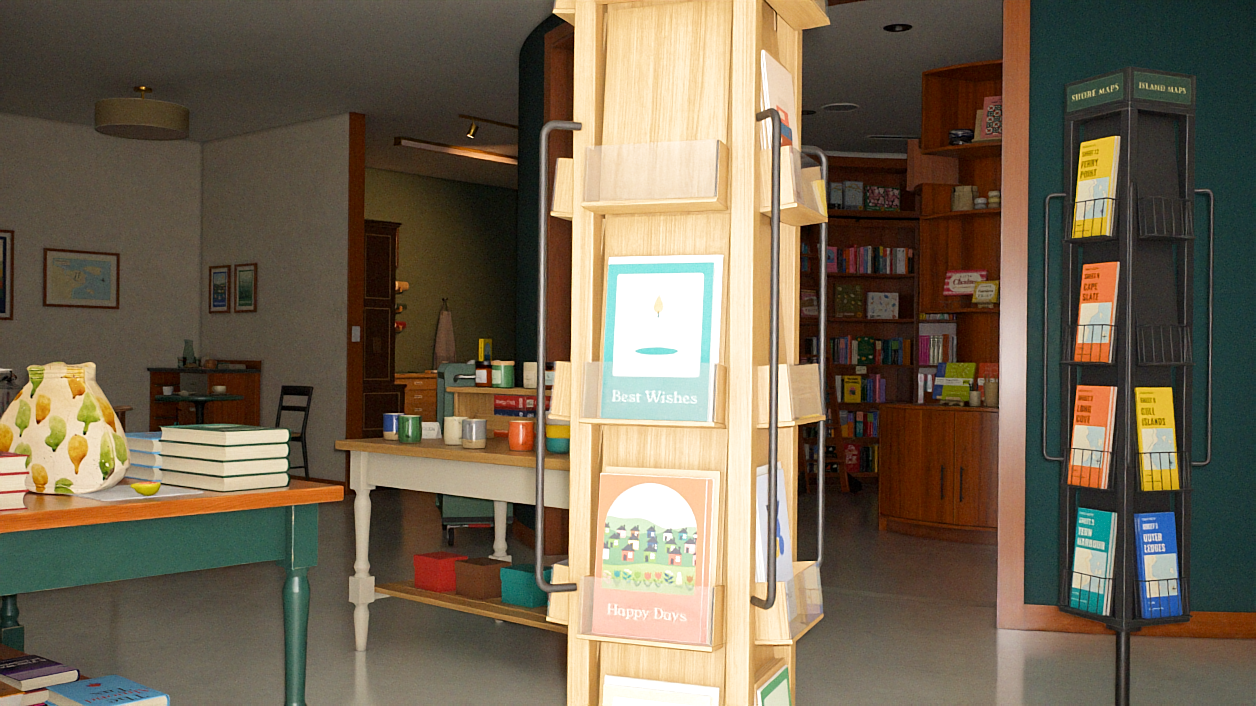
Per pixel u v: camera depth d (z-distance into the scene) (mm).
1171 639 4669
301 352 9594
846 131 9769
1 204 9358
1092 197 2898
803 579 1410
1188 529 2883
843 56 7362
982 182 7585
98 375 9928
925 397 8575
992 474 6987
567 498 3690
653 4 1389
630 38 1389
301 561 2615
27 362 9510
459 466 4014
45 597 5237
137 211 10162
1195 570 4707
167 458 2635
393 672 4059
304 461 9271
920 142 7811
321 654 4292
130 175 10115
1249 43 4699
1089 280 2928
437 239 12540
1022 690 3920
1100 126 2921
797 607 1479
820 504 1528
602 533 1369
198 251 10572
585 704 1384
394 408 9591
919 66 7591
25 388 2451
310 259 9523
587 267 1386
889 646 4505
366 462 4337
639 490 1359
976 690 3914
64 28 6916
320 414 9421
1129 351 2764
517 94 8525
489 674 4047
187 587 5496
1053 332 4792
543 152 1369
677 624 1326
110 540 2330
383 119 9479
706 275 1341
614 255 1394
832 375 9783
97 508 2247
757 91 1326
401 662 4192
